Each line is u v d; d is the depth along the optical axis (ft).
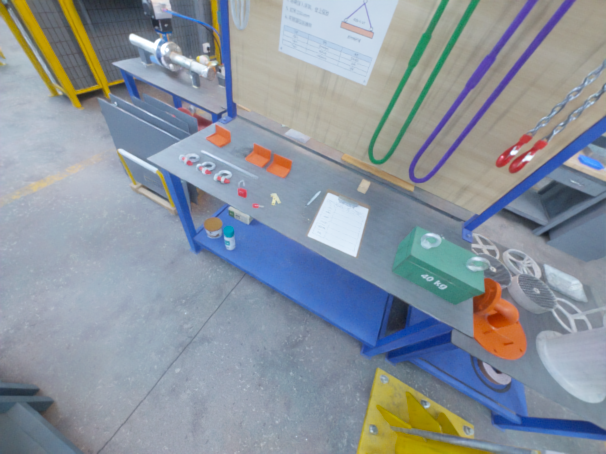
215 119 5.014
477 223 3.490
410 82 2.747
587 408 2.872
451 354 4.426
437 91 2.684
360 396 4.221
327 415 3.958
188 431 3.518
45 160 6.202
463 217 3.843
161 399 3.684
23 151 6.250
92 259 4.830
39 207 5.329
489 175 3.008
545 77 2.229
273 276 4.730
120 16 7.910
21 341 3.800
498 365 2.996
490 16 2.139
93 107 8.026
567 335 3.121
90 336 4.015
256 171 3.572
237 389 3.945
